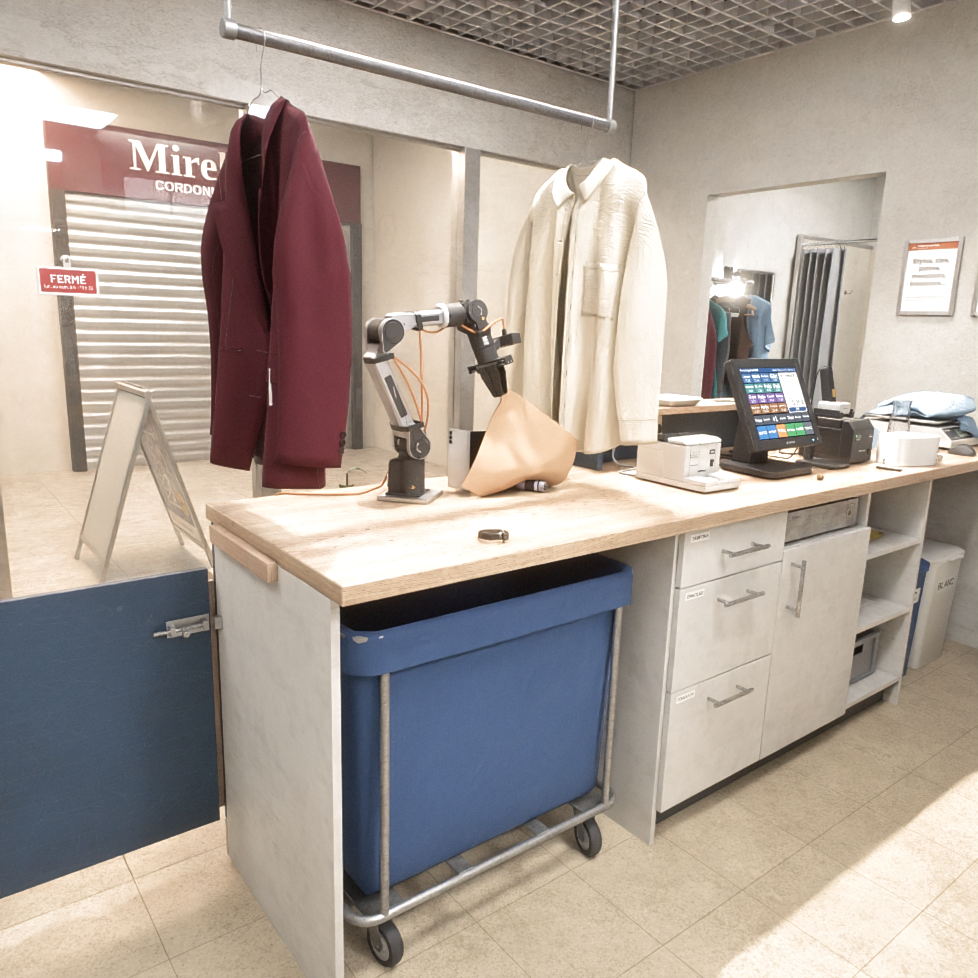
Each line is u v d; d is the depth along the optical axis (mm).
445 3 3505
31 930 1725
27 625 1584
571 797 1972
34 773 1646
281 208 1365
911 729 2731
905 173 3508
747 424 2296
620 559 2042
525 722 1796
